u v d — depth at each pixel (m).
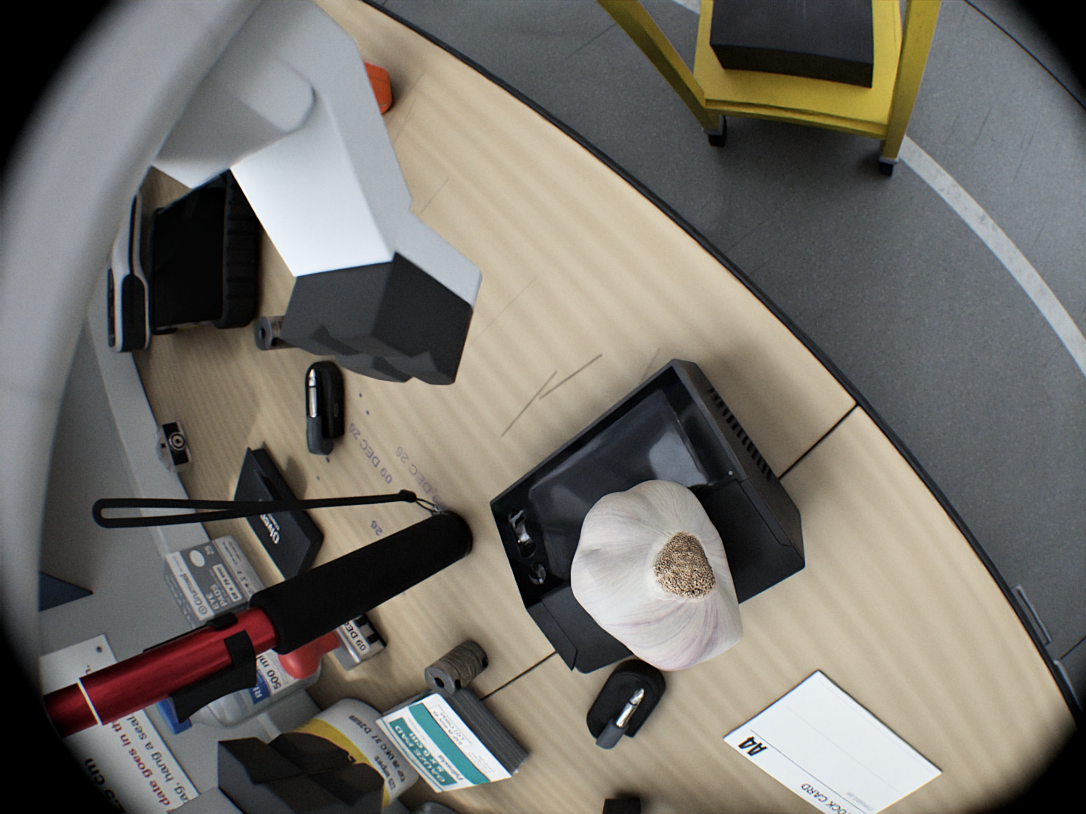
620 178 0.258
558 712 0.321
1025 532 0.807
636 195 0.255
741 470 0.197
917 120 0.815
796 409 0.234
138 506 0.192
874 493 0.221
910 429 0.923
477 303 0.306
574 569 0.177
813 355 0.229
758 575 0.198
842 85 0.702
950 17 0.710
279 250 0.059
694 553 0.171
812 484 0.235
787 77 0.743
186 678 0.157
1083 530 0.729
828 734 0.237
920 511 0.211
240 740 0.051
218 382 0.463
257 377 0.424
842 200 0.926
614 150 1.127
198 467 0.514
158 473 0.526
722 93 0.800
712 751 0.274
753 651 0.256
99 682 0.124
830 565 0.234
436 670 0.311
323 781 0.051
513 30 1.192
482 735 0.331
